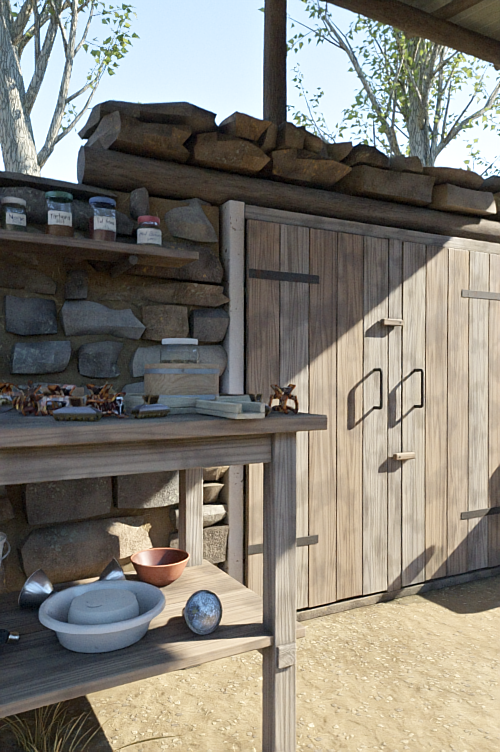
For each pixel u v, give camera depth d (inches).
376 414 92.79
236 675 71.17
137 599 57.86
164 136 76.09
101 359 73.17
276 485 53.79
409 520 96.24
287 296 84.68
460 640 80.82
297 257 85.47
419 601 94.20
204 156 79.98
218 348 81.74
